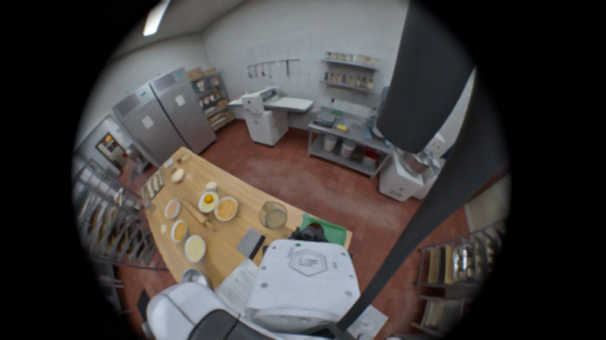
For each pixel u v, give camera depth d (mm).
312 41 1072
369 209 1522
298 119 2406
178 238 505
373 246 1204
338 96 1639
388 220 1381
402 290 763
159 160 1492
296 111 1557
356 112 1693
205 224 583
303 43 1141
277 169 2056
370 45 793
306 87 1763
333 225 428
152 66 813
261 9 741
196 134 2088
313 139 2562
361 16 517
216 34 1196
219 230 599
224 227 612
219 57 1706
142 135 1036
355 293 59
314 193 1741
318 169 2019
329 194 1717
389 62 838
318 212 1560
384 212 1464
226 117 2987
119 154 2841
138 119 870
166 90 1100
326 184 1829
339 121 1717
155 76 998
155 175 887
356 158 1937
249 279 447
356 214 1497
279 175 1976
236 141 2692
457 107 553
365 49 871
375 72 1053
